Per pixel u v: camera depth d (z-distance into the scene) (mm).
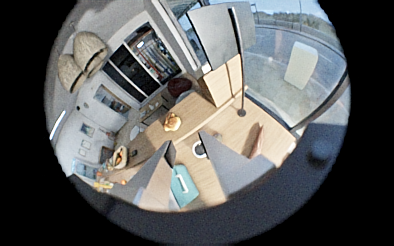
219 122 572
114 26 981
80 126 1147
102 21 496
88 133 1431
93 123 1951
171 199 165
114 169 450
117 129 3002
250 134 421
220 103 473
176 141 460
